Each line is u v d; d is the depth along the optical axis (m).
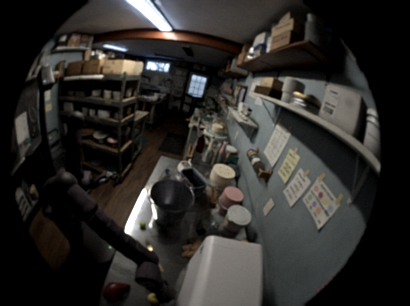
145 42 2.477
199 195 1.066
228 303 0.223
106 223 0.307
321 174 0.469
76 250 0.781
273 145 0.982
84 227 1.055
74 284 0.486
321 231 0.356
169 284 0.468
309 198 0.506
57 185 0.254
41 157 0.474
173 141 3.918
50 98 1.283
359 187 0.225
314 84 0.556
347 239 0.189
